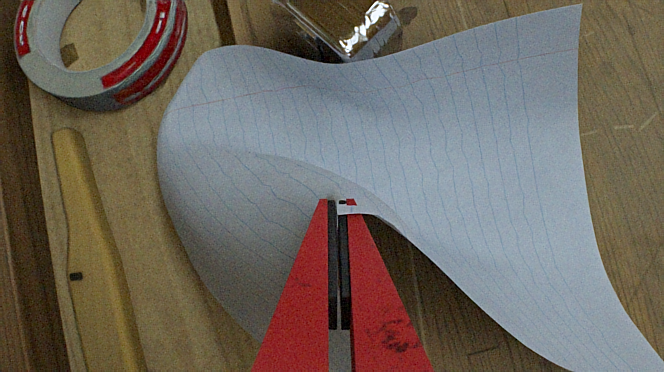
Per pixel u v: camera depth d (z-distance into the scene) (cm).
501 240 23.7
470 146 24.6
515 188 24.3
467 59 20.6
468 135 24.4
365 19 20.2
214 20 31.7
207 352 28.4
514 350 23.3
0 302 26.1
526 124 23.5
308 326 9.6
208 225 19.5
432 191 24.7
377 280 10.6
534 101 22.7
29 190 29.7
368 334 9.5
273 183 16.9
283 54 22.2
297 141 25.8
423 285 24.2
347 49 20.2
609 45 25.2
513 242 23.7
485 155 24.5
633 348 19.8
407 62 20.4
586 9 25.7
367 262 11.0
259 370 8.8
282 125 25.9
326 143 25.6
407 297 24.2
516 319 18.2
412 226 23.7
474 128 24.2
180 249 29.5
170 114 25.9
